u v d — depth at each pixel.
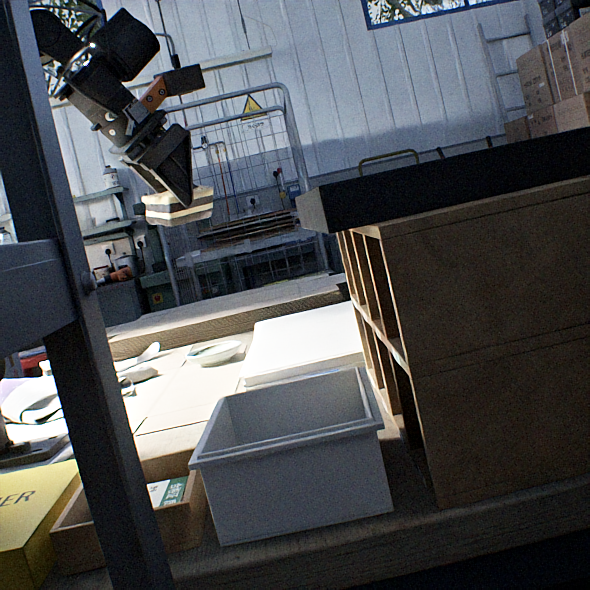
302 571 0.503
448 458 0.509
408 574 0.530
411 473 0.593
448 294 0.499
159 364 1.381
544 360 0.504
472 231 0.496
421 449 0.615
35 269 0.333
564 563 0.532
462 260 0.497
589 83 3.233
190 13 5.682
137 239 5.777
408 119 5.779
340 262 5.851
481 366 0.504
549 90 3.735
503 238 0.496
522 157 0.547
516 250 0.497
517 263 0.498
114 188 5.518
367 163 5.805
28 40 0.386
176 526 0.541
